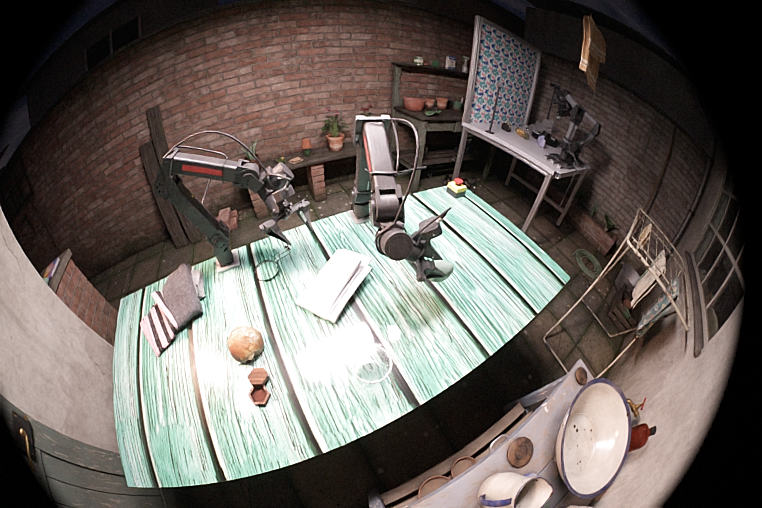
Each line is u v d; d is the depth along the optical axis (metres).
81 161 0.930
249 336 0.545
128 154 1.242
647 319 0.553
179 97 1.205
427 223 0.530
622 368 0.842
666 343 0.458
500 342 0.581
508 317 0.632
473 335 0.602
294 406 0.486
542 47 2.014
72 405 0.339
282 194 0.573
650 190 1.091
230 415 0.454
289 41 1.288
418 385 0.520
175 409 0.437
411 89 2.024
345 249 0.765
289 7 1.041
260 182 0.597
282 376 0.534
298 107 1.773
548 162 1.262
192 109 1.340
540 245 1.901
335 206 2.227
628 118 1.002
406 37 1.559
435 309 0.662
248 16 0.973
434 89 2.100
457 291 0.702
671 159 0.642
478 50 1.176
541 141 1.468
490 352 0.564
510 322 0.621
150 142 1.293
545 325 1.348
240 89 1.430
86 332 0.634
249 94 1.498
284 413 0.472
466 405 1.066
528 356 1.214
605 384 0.407
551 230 2.068
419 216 0.950
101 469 0.246
